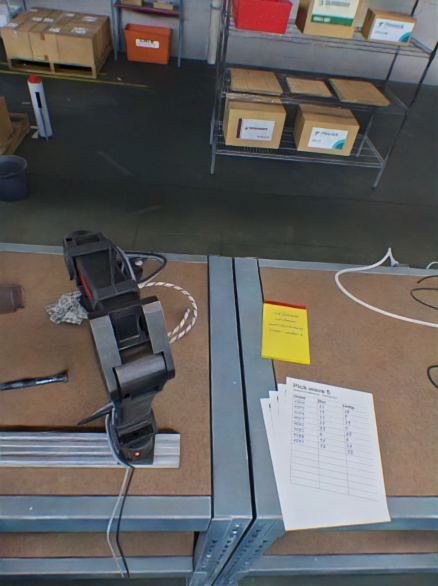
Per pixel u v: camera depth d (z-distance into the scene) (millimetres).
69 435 792
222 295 1161
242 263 1273
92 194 3018
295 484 800
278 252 2759
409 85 5952
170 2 5082
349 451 861
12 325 1004
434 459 871
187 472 796
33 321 1020
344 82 3306
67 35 4454
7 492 735
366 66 5879
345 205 3302
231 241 2790
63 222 2738
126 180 3211
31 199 2888
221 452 833
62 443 780
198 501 761
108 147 3573
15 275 1127
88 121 3908
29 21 4693
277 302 1153
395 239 3026
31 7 5236
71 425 838
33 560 1142
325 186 3494
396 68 5911
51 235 2627
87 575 1161
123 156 3486
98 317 445
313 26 2717
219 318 1097
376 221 3178
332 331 1106
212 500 780
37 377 909
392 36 2778
